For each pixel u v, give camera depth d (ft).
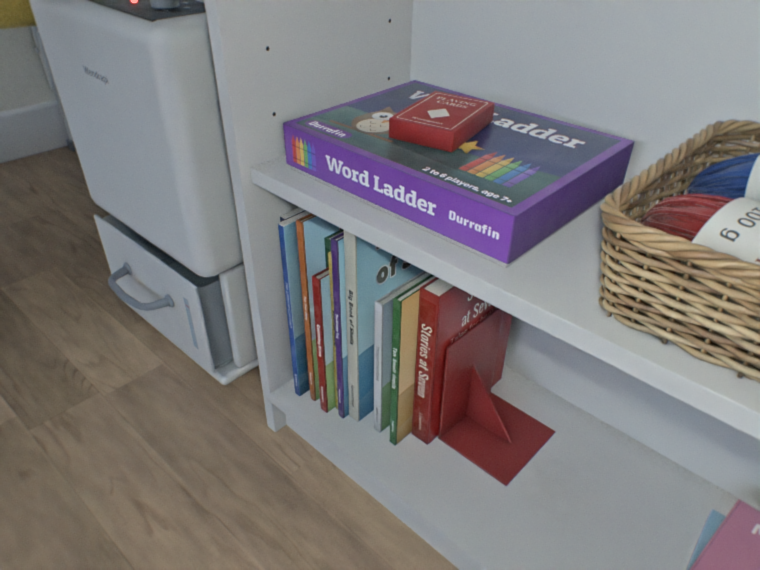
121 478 2.578
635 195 1.385
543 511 2.178
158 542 2.343
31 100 5.144
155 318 3.129
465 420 2.508
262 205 2.163
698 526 2.144
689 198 1.315
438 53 2.326
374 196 1.780
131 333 3.350
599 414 2.529
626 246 1.229
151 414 2.869
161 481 2.566
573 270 1.554
